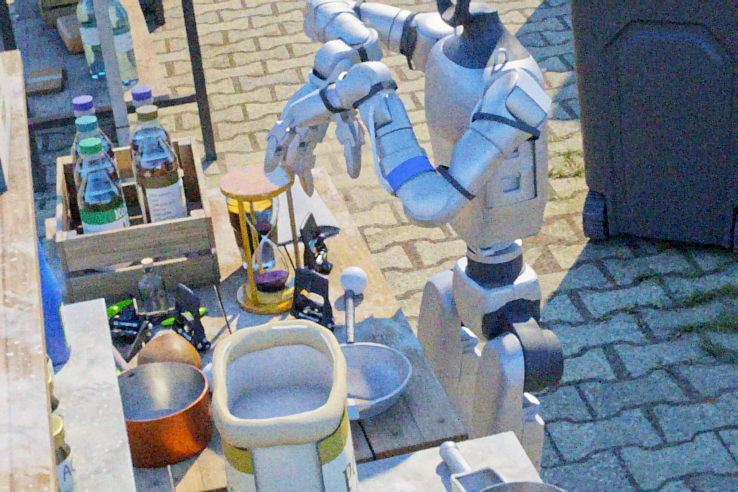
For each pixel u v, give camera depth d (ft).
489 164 6.745
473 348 8.238
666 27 12.161
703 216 12.689
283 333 5.549
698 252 13.017
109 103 15.418
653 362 11.521
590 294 12.558
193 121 16.981
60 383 5.028
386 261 13.464
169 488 6.246
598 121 12.743
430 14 7.637
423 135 15.945
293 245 7.498
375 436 6.436
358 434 6.462
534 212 7.371
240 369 5.593
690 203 12.691
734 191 12.470
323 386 5.633
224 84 17.950
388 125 6.786
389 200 14.613
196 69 15.458
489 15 7.077
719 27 11.933
